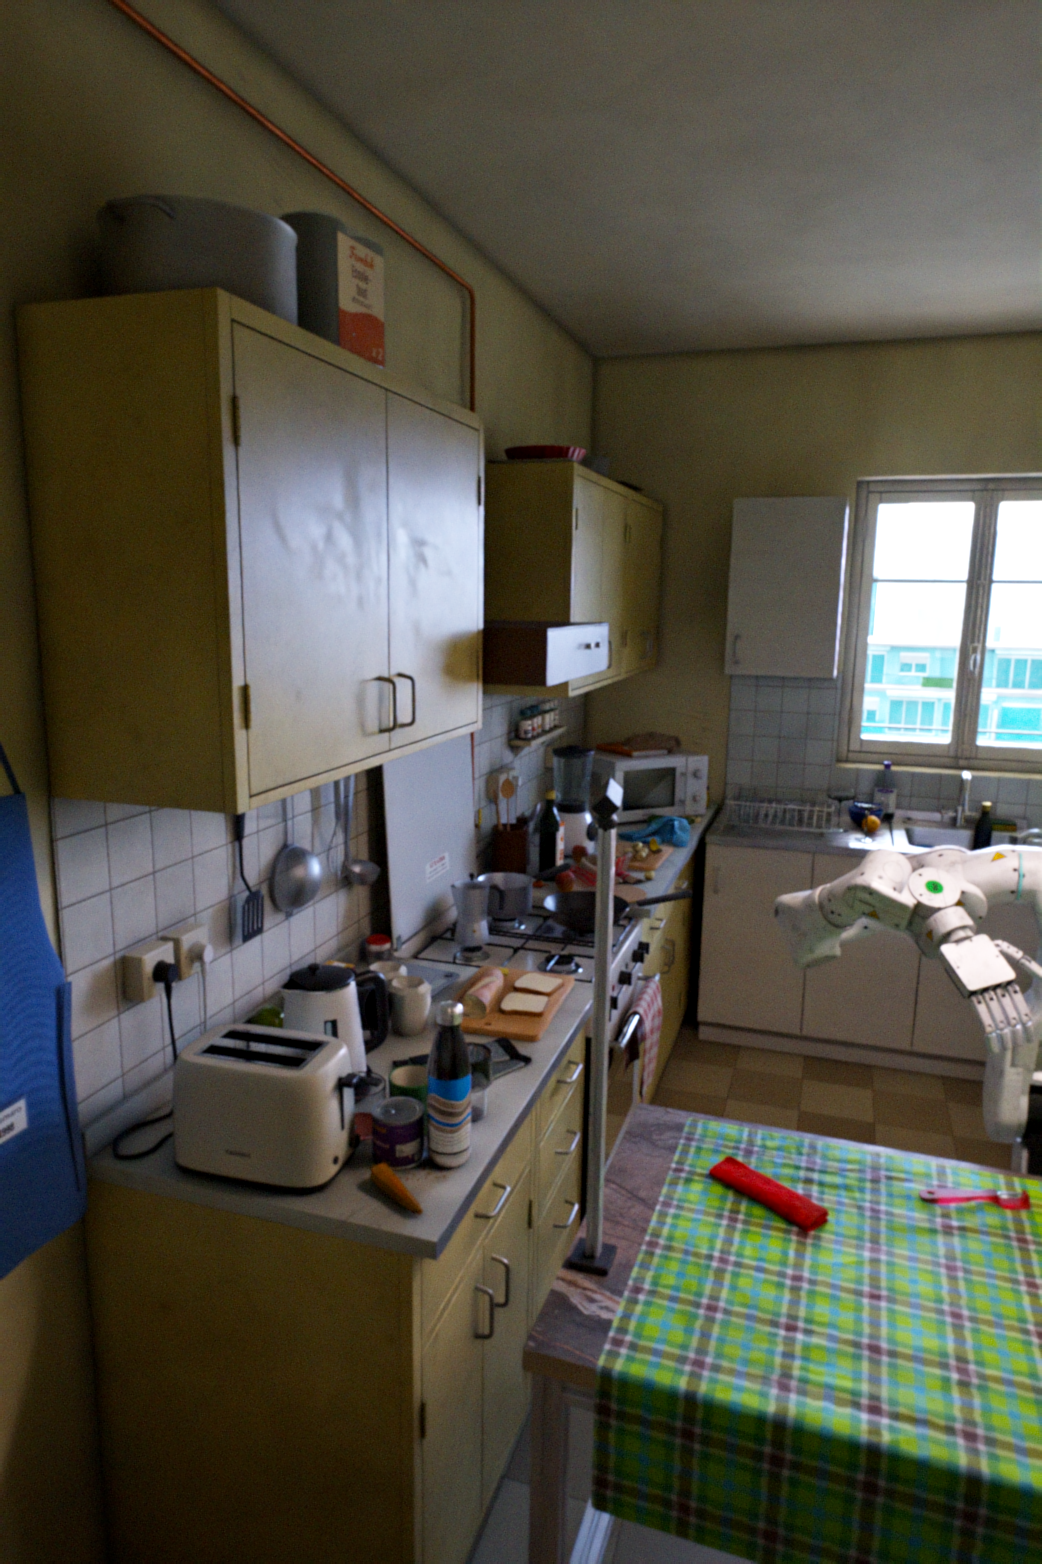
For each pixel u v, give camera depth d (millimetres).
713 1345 1326
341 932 2403
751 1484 1230
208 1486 1633
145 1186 1560
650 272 3097
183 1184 1535
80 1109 1591
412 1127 1572
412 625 1892
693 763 4055
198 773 1392
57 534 1396
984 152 2235
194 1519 1657
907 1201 1646
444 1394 1597
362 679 1712
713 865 3862
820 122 2104
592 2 1689
